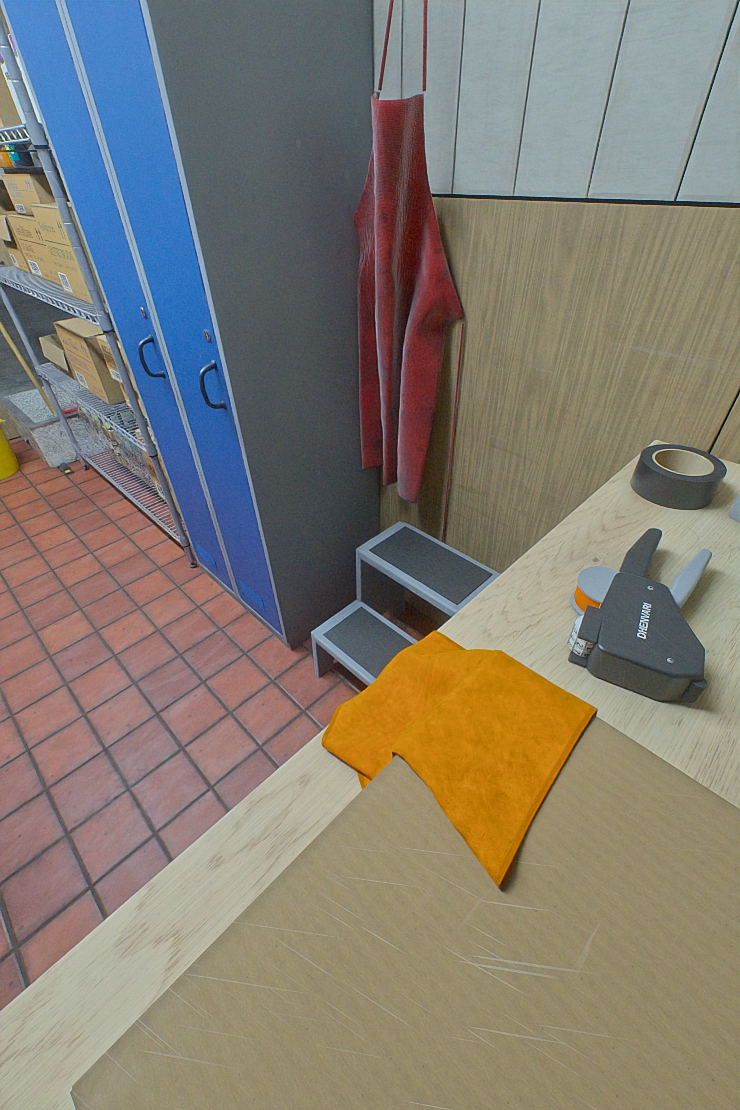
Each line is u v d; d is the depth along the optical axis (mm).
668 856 262
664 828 273
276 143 859
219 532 1526
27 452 2779
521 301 938
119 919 332
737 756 411
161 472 1667
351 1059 205
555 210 822
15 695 1505
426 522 1470
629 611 486
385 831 274
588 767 301
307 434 1225
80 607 1800
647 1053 205
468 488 1277
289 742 1364
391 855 265
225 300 921
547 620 535
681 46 629
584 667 485
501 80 788
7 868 1134
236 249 893
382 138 820
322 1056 206
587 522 674
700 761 408
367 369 1242
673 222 719
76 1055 282
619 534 652
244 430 1085
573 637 487
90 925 1046
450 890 252
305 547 1421
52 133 1037
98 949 319
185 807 1234
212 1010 218
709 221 690
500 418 1101
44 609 1793
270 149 857
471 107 838
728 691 460
